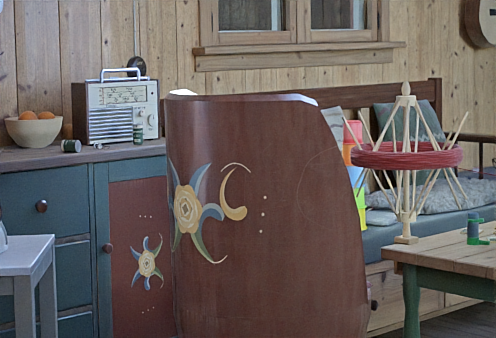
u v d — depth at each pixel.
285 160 2.501
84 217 3.280
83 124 3.477
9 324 3.124
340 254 2.584
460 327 4.254
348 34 4.705
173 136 2.647
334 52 4.627
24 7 3.592
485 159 5.470
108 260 3.351
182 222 2.639
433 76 5.139
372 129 4.850
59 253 3.226
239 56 4.251
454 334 4.156
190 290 2.642
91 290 3.320
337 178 2.555
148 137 3.614
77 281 3.276
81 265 3.283
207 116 2.534
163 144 3.473
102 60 3.828
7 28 3.553
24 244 2.451
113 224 3.364
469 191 4.318
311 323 2.563
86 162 3.254
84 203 3.277
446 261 2.876
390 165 2.935
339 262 2.585
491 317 4.391
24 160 3.108
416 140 3.218
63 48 3.711
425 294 3.939
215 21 4.175
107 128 3.512
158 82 3.623
